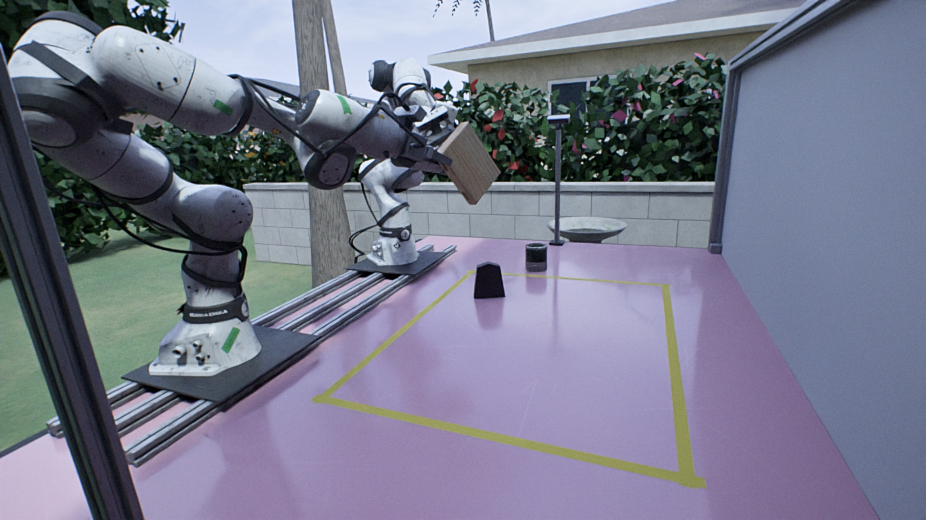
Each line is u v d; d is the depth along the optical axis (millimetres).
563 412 808
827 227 775
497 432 763
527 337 1107
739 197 1472
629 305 1272
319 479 677
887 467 554
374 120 828
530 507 608
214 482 681
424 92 1369
